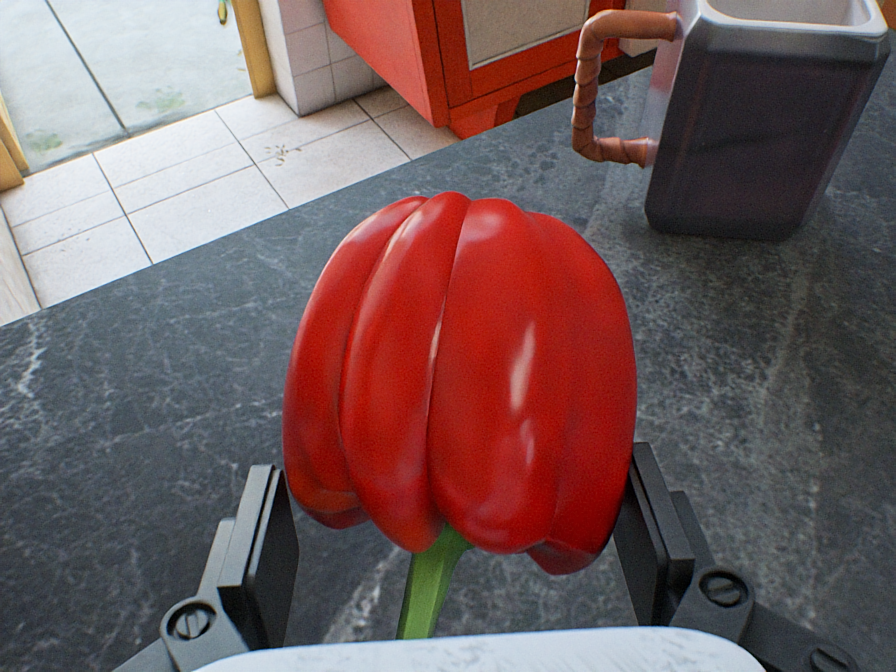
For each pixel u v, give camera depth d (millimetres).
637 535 172
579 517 162
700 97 317
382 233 176
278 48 1821
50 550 286
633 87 466
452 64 1451
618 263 375
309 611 271
